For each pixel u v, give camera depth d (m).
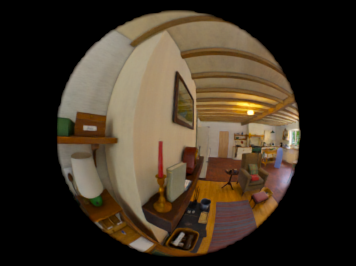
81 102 0.202
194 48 0.590
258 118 2.341
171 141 0.572
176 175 0.356
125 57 0.416
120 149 0.311
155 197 0.351
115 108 0.360
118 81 0.409
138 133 0.298
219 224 0.585
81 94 0.182
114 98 0.389
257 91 1.021
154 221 0.222
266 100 1.123
